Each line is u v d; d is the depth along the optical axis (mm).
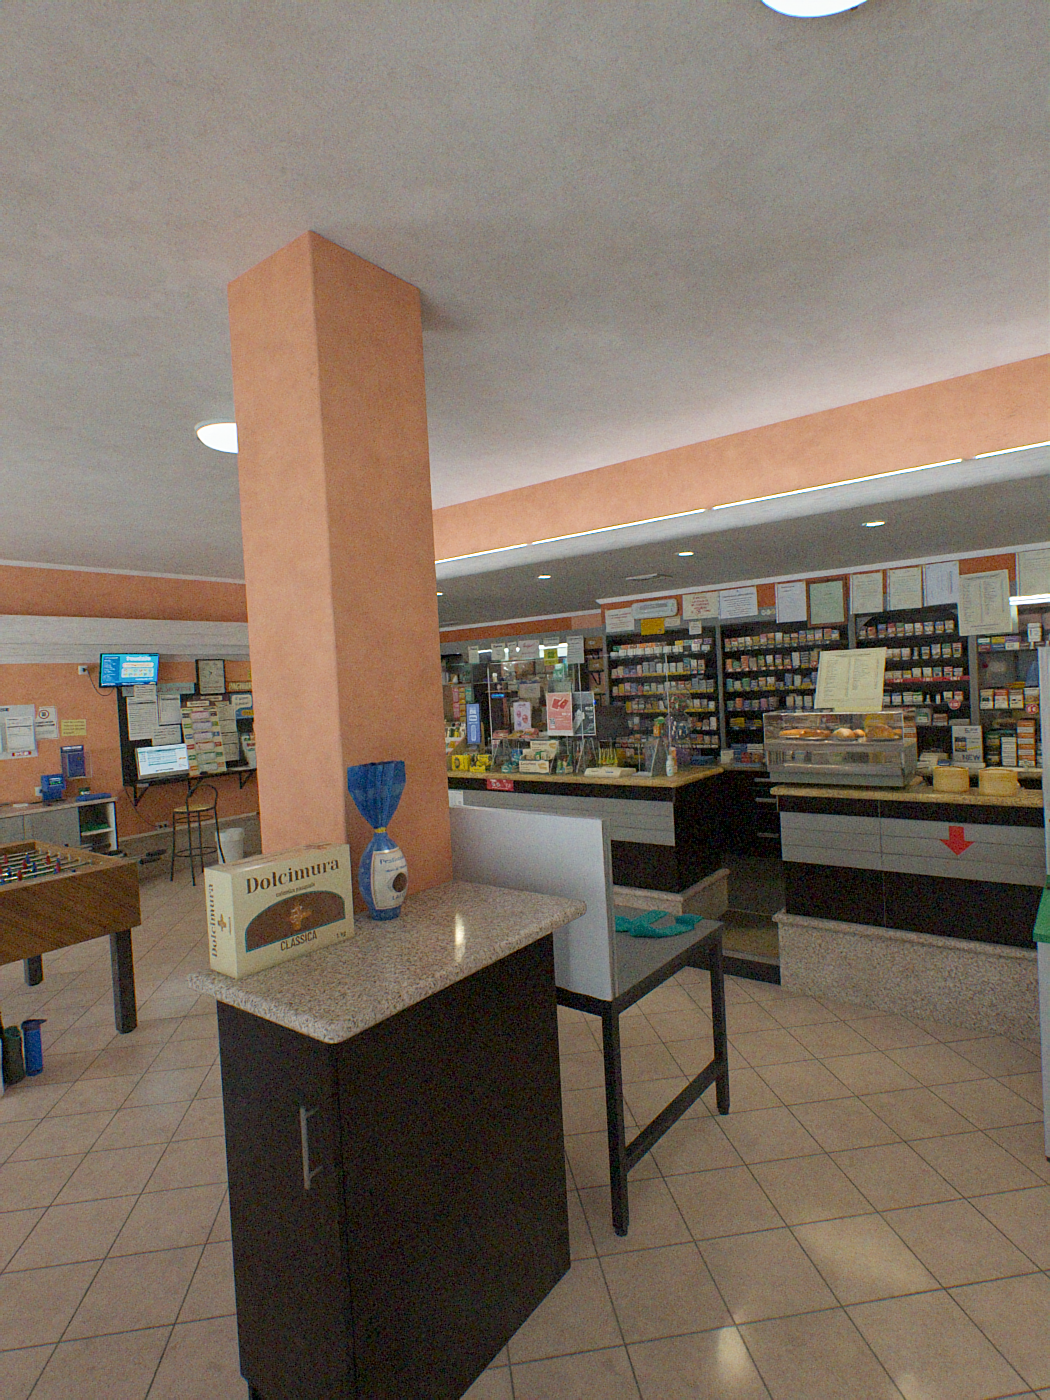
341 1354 1569
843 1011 3738
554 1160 2156
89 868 3837
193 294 2401
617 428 3922
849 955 3797
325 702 2152
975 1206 2363
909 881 3640
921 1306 2008
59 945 3637
